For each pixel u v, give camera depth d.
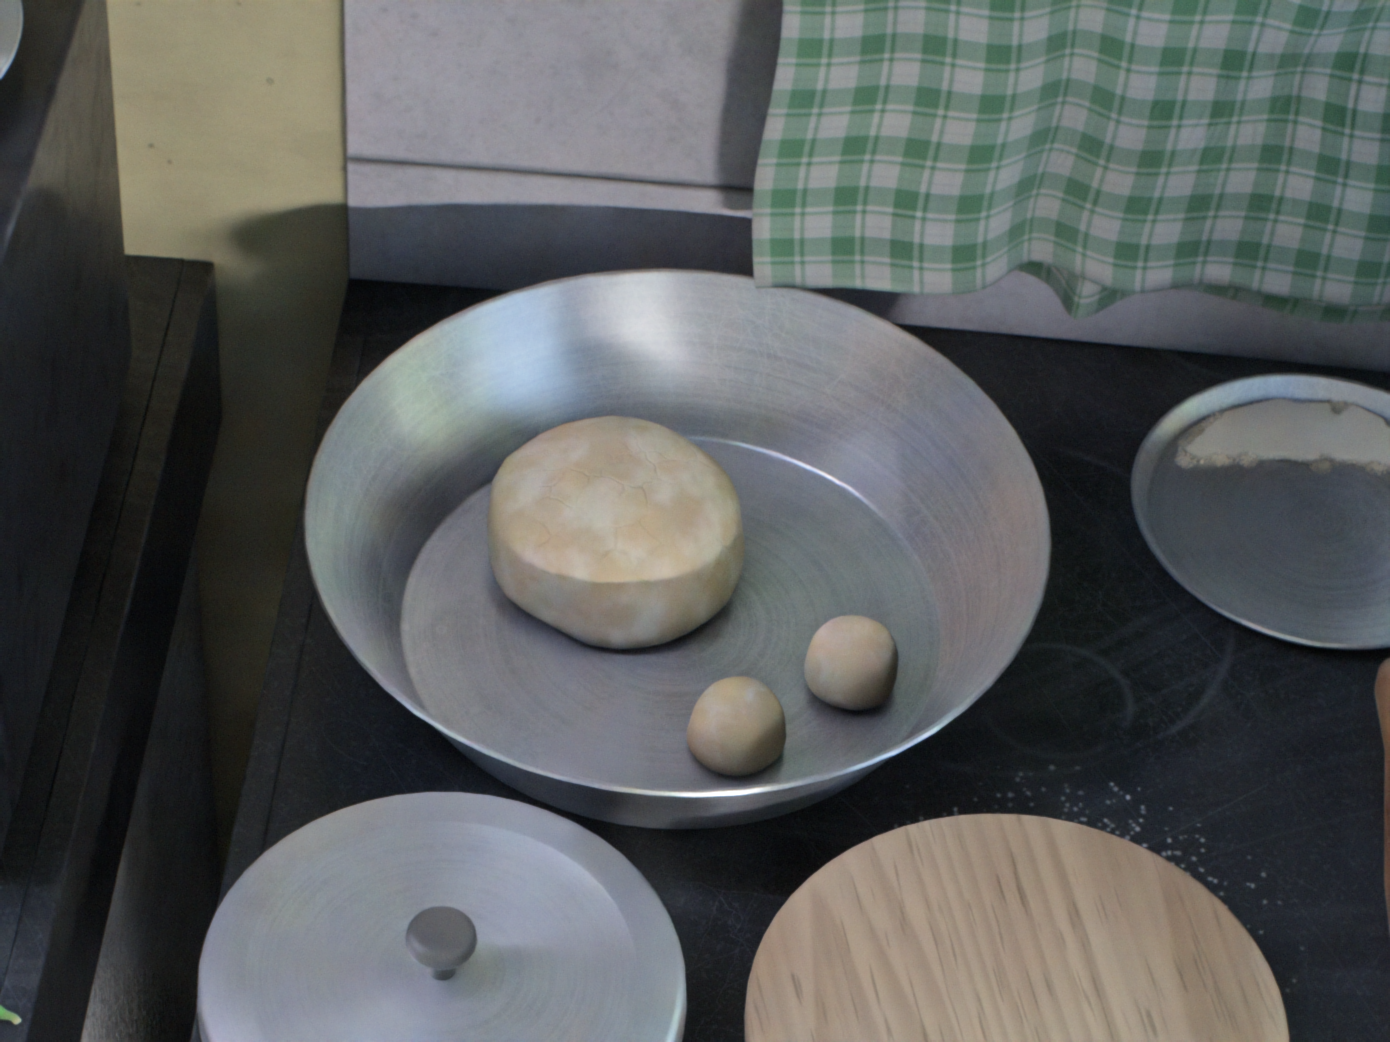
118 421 1.890
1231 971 1.646
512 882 1.623
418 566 1.831
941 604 1.827
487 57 1.842
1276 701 1.807
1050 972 1.641
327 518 1.765
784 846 1.738
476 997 1.583
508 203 1.913
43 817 1.730
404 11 1.823
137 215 1.946
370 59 1.847
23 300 1.612
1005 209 1.806
